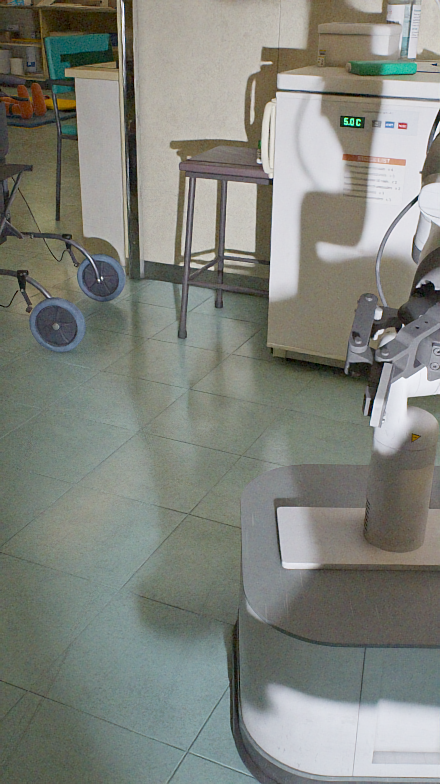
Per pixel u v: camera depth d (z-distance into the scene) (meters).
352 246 2.429
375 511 1.302
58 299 2.713
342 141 2.331
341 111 2.302
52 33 8.909
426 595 1.236
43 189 4.909
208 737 1.384
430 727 1.237
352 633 1.161
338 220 2.418
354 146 2.323
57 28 9.089
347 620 1.184
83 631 1.602
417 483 1.263
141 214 3.370
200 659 1.541
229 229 3.254
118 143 3.431
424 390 1.207
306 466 1.557
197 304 3.220
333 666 1.164
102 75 3.344
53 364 2.701
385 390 0.520
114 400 2.478
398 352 0.545
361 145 2.315
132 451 2.212
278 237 2.511
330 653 1.156
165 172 3.275
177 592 1.707
